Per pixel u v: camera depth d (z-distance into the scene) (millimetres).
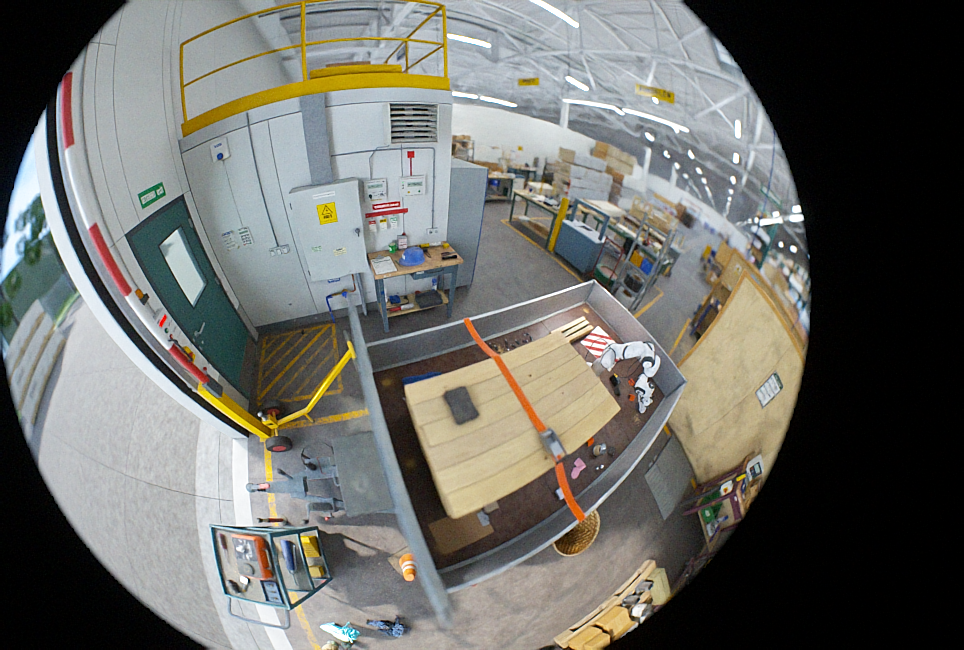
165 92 675
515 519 817
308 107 1397
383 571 893
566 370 1219
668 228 1794
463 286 3520
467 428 1027
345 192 1885
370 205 2246
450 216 2587
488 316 1732
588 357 1646
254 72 2529
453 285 2671
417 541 391
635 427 1037
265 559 470
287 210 2002
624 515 786
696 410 920
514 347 1819
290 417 1765
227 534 531
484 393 1174
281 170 1741
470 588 708
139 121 542
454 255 2433
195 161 1326
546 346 1382
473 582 427
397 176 2126
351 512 874
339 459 1124
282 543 731
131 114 428
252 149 1500
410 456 1212
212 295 1838
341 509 1182
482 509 907
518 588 606
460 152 7936
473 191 2449
